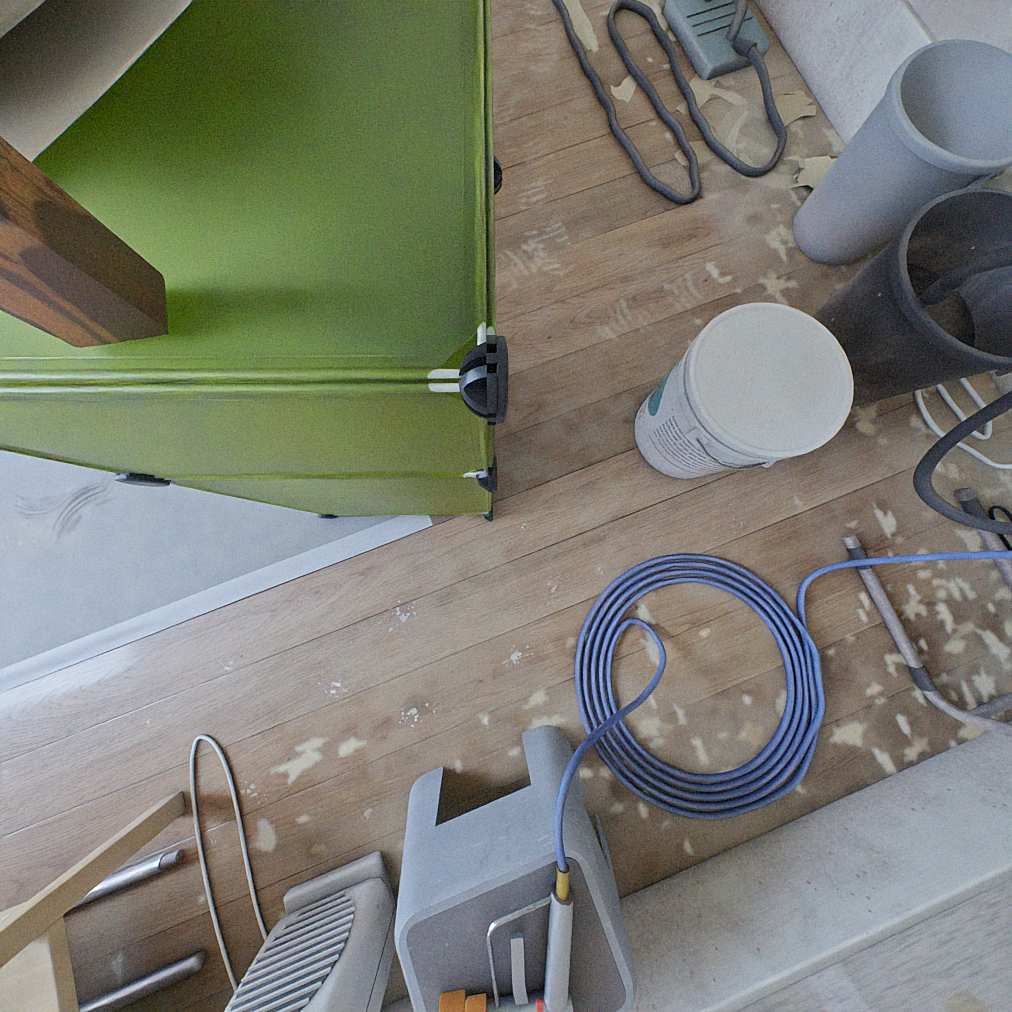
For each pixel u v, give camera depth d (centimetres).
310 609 68.8
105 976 60.0
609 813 63.3
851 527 70.7
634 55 88.1
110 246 12.5
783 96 85.2
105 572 69.6
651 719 65.5
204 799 63.9
